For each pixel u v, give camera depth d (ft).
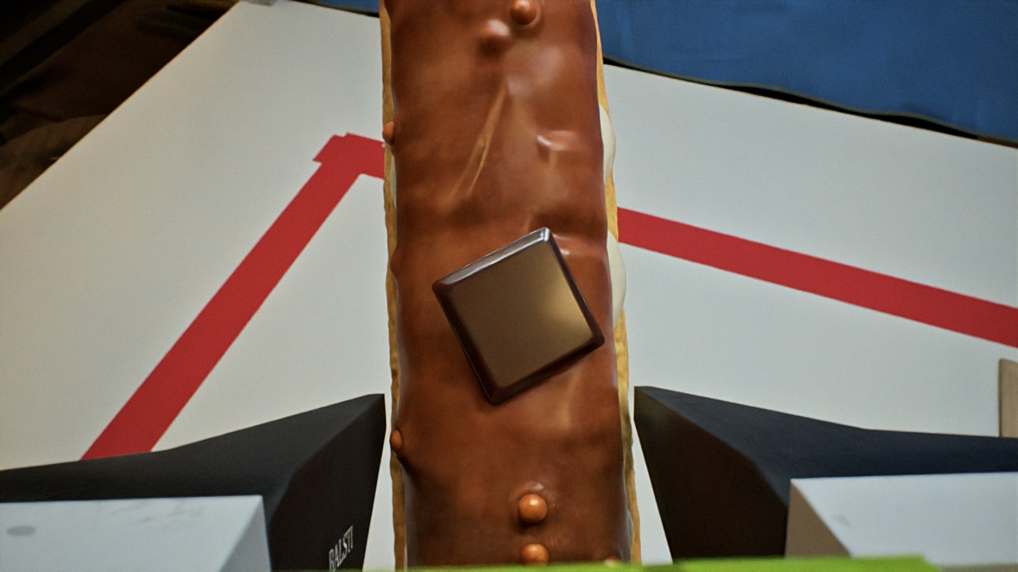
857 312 1.649
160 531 0.170
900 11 1.867
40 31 7.808
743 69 2.151
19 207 1.897
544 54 0.339
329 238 1.814
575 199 0.339
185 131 2.087
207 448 0.251
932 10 1.850
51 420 1.497
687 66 2.184
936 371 1.548
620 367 0.398
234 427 1.482
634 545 0.385
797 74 2.113
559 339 0.319
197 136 2.073
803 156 1.989
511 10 0.330
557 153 0.337
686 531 0.289
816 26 1.990
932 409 1.490
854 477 0.202
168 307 1.681
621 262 0.382
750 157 1.989
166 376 1.560
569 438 0.319
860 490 0.180
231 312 1.668
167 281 1.731
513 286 0.316
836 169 1.954
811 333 1.614
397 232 0.360
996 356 1.570
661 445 0.329
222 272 1.747
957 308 1.653
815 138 2.036
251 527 0.176
